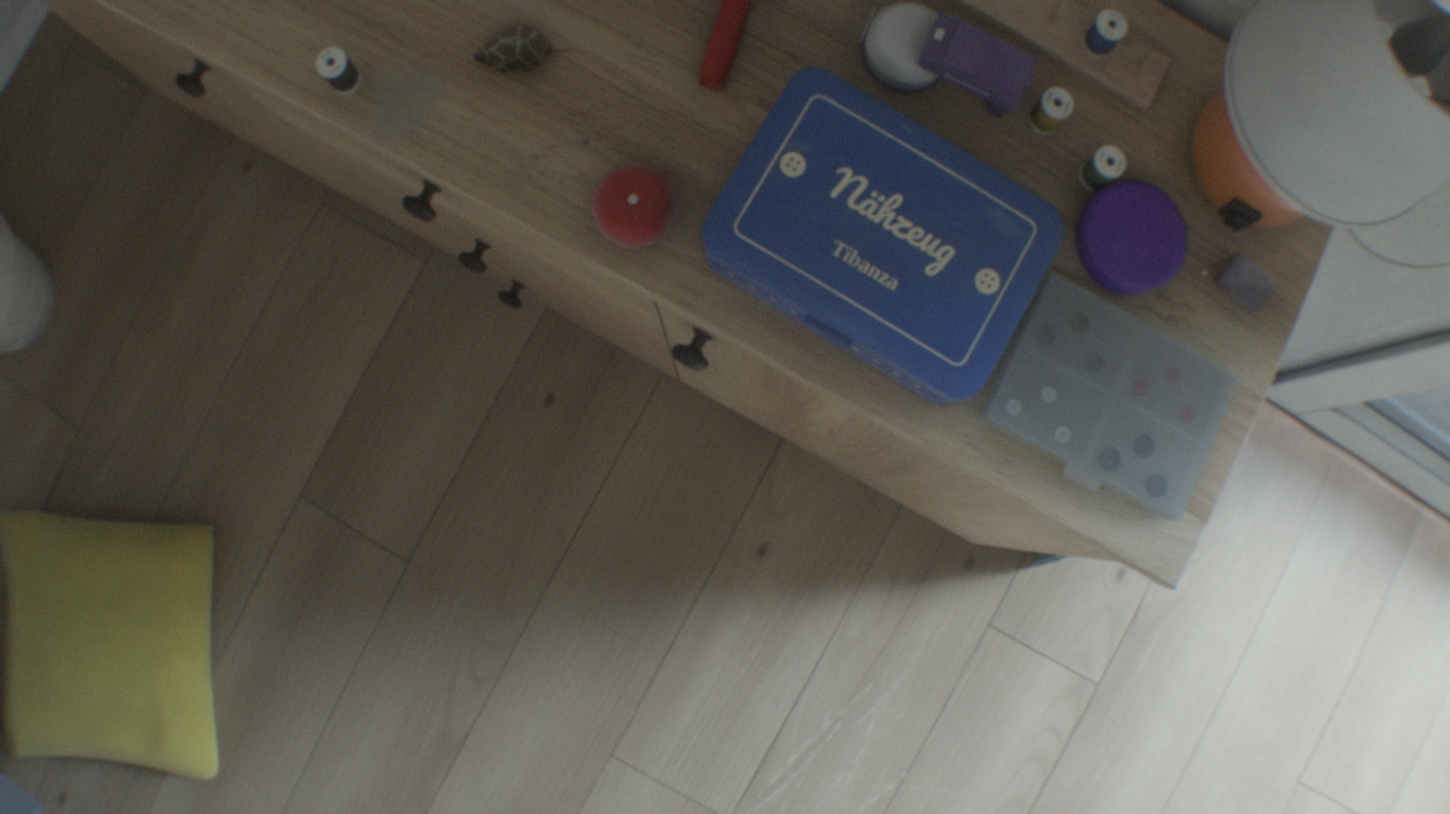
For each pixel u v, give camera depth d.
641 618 1.645
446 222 1.257
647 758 1.630
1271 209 0.804
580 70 0.884
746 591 1.646
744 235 0.797
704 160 0.877
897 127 0.802
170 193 1.699
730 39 0.863
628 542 1.653
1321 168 0.658
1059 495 0.856
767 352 0.866
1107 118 0.878
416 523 1.658
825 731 1.631
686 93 0.882
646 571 1.650
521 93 0.883
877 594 1.644
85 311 1.687
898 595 1.644
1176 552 0.852
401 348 1.677
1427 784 1.610
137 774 1.632
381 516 1.659
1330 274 1.196
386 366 1.675
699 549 1.651
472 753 1.632
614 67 0.884
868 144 0.801
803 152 0.801
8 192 1.704
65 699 1.533
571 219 0.875
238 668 1.643
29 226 1.699
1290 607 1.635
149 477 1.666
